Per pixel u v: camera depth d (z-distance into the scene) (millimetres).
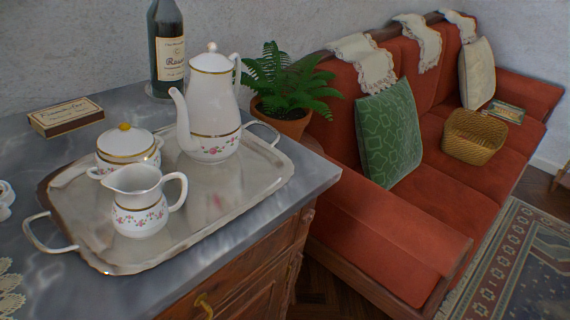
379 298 1312
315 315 1469
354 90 1329
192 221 557
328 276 1628
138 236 498
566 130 2424
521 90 2282
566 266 1863
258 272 730
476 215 1430
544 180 2489
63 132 693
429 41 1739
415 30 1710
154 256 495
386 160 1334
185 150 606
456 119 1930
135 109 797
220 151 638
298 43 1327
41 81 740
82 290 450
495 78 2229
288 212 623
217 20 1001
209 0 950
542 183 2456
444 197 1481
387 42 1632
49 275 460
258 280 754
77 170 606
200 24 965
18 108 731
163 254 490
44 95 757
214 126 611
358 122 1310
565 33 2248
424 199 1453
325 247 1411
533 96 2252
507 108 2273
